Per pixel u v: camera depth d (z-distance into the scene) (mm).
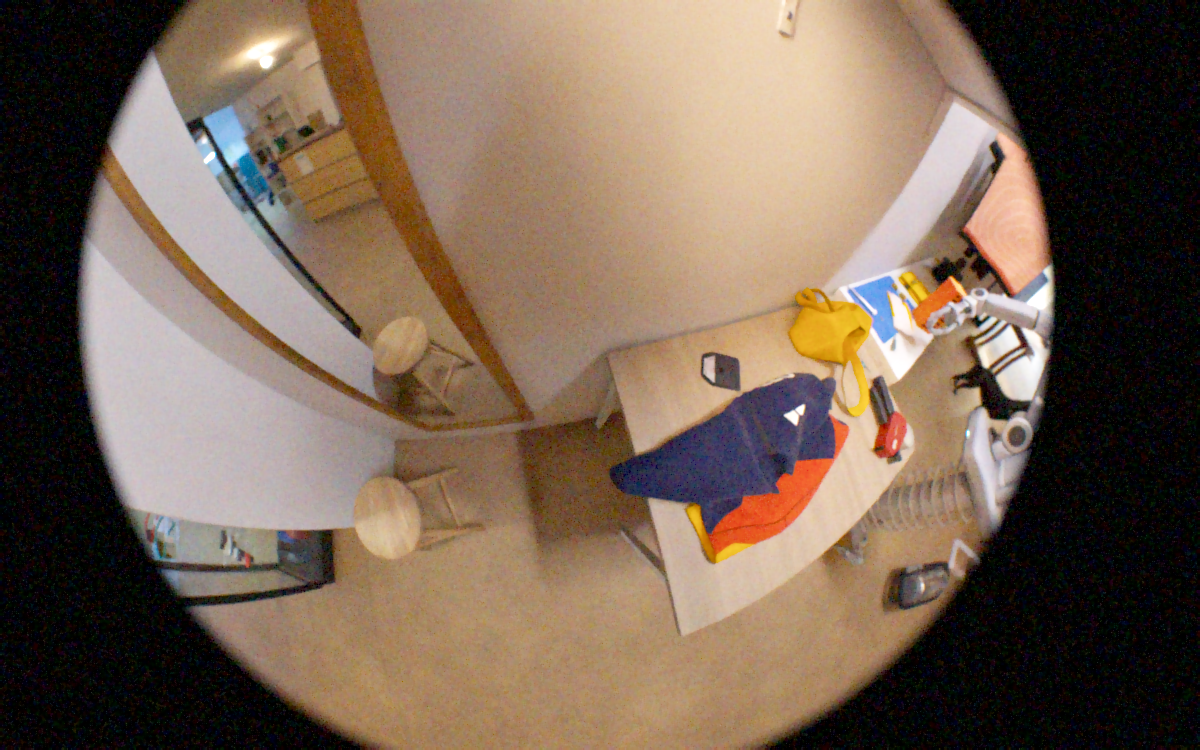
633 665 428
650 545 802
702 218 312
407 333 368
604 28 133
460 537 834
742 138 220
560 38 137
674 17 124
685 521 337
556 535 857
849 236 402
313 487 512
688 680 323
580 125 200
